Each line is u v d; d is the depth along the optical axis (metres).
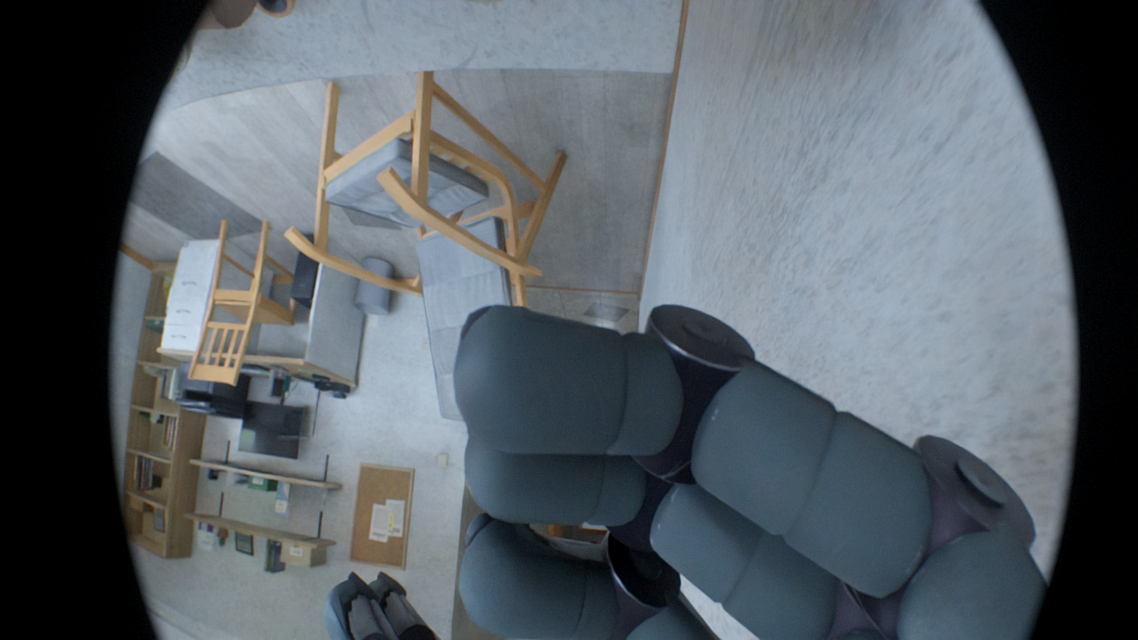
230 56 0.269
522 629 0.059
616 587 0.064
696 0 1.048
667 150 1.708
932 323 0.210
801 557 0.056
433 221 1.280
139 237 2.788
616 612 0.064
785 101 0.433
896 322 0.242
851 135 0.298
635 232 2.496
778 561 0.056
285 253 3.059
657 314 0.053
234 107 1.676
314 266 2.732
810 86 0.369
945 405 0.198
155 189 2.207
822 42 0.342
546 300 3.572
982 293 0.174
